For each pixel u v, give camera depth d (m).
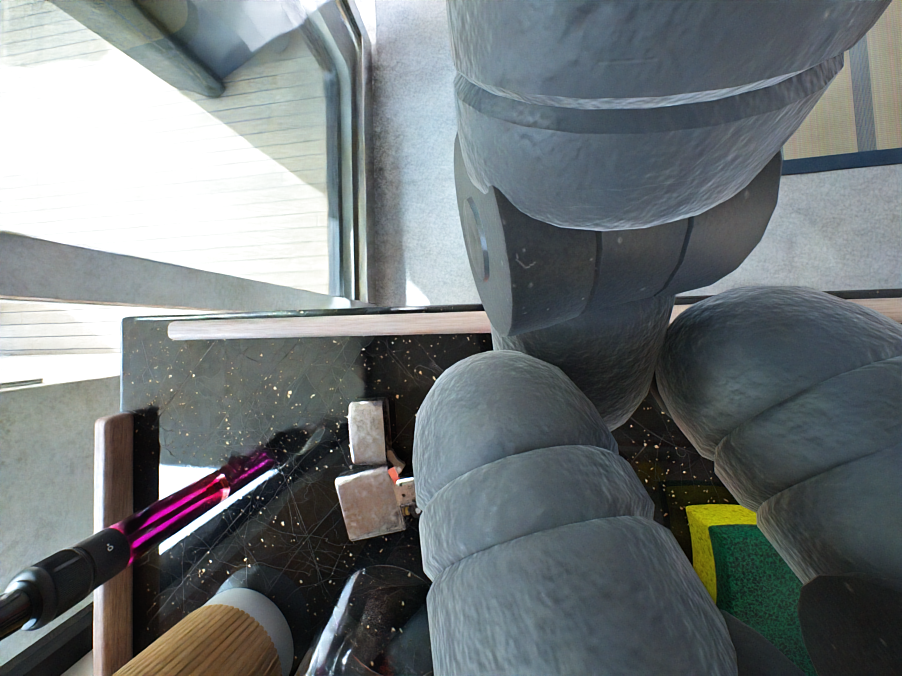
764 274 0.927
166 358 0.219
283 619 0.200
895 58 0.890
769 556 0.141
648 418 0.174
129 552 0.149
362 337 0.199
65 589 0.126
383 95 1.110
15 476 0.406
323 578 0.199
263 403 0.208
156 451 0.218
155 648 0.162
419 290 1.074
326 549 0.199
